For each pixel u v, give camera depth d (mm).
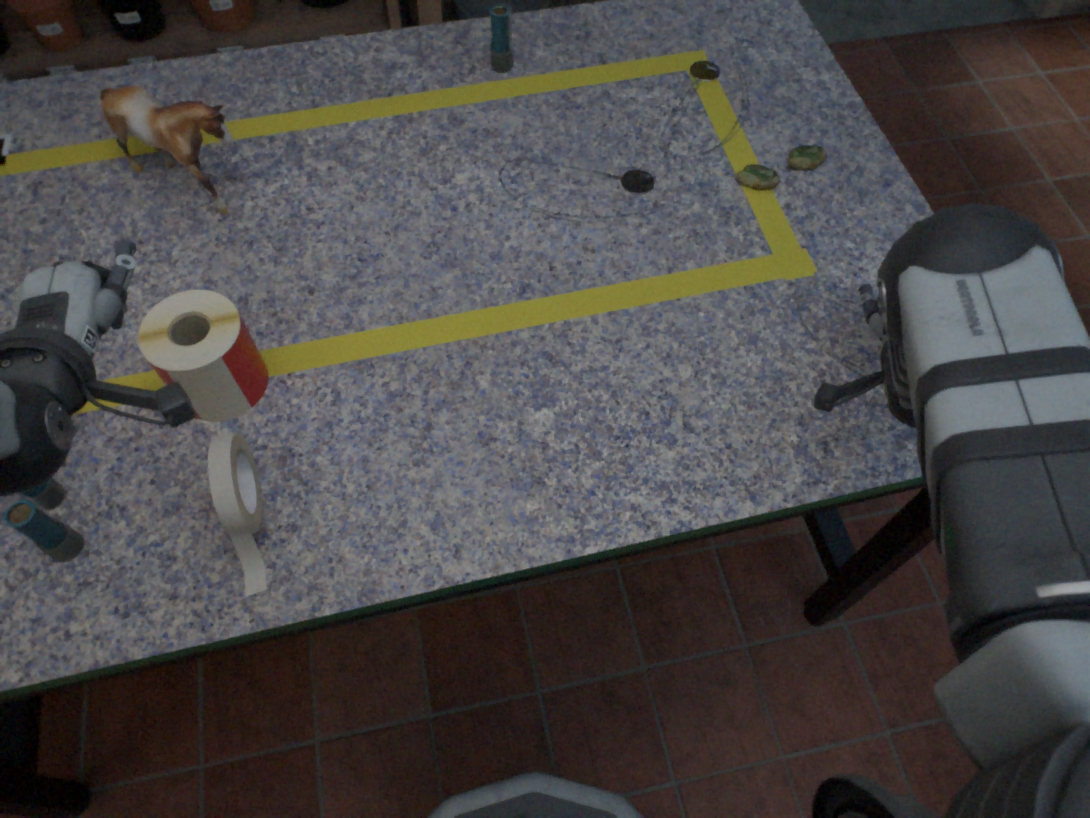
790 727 1489
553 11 1240
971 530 308
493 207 1038
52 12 1540
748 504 842
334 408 887
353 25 1676
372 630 1559
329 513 827
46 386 494
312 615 775
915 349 386
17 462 456
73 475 841
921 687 1531
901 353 520
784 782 1443
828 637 1573
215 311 820
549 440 874
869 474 863
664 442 876
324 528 819
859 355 938
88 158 1064
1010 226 405
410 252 999
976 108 2339
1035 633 262
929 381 364
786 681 1530
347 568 799
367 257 993
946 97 2359
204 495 833
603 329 948
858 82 2382
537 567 808
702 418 892
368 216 1026
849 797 270
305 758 1446
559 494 843
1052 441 318
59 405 485
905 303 409
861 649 1564
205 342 801
